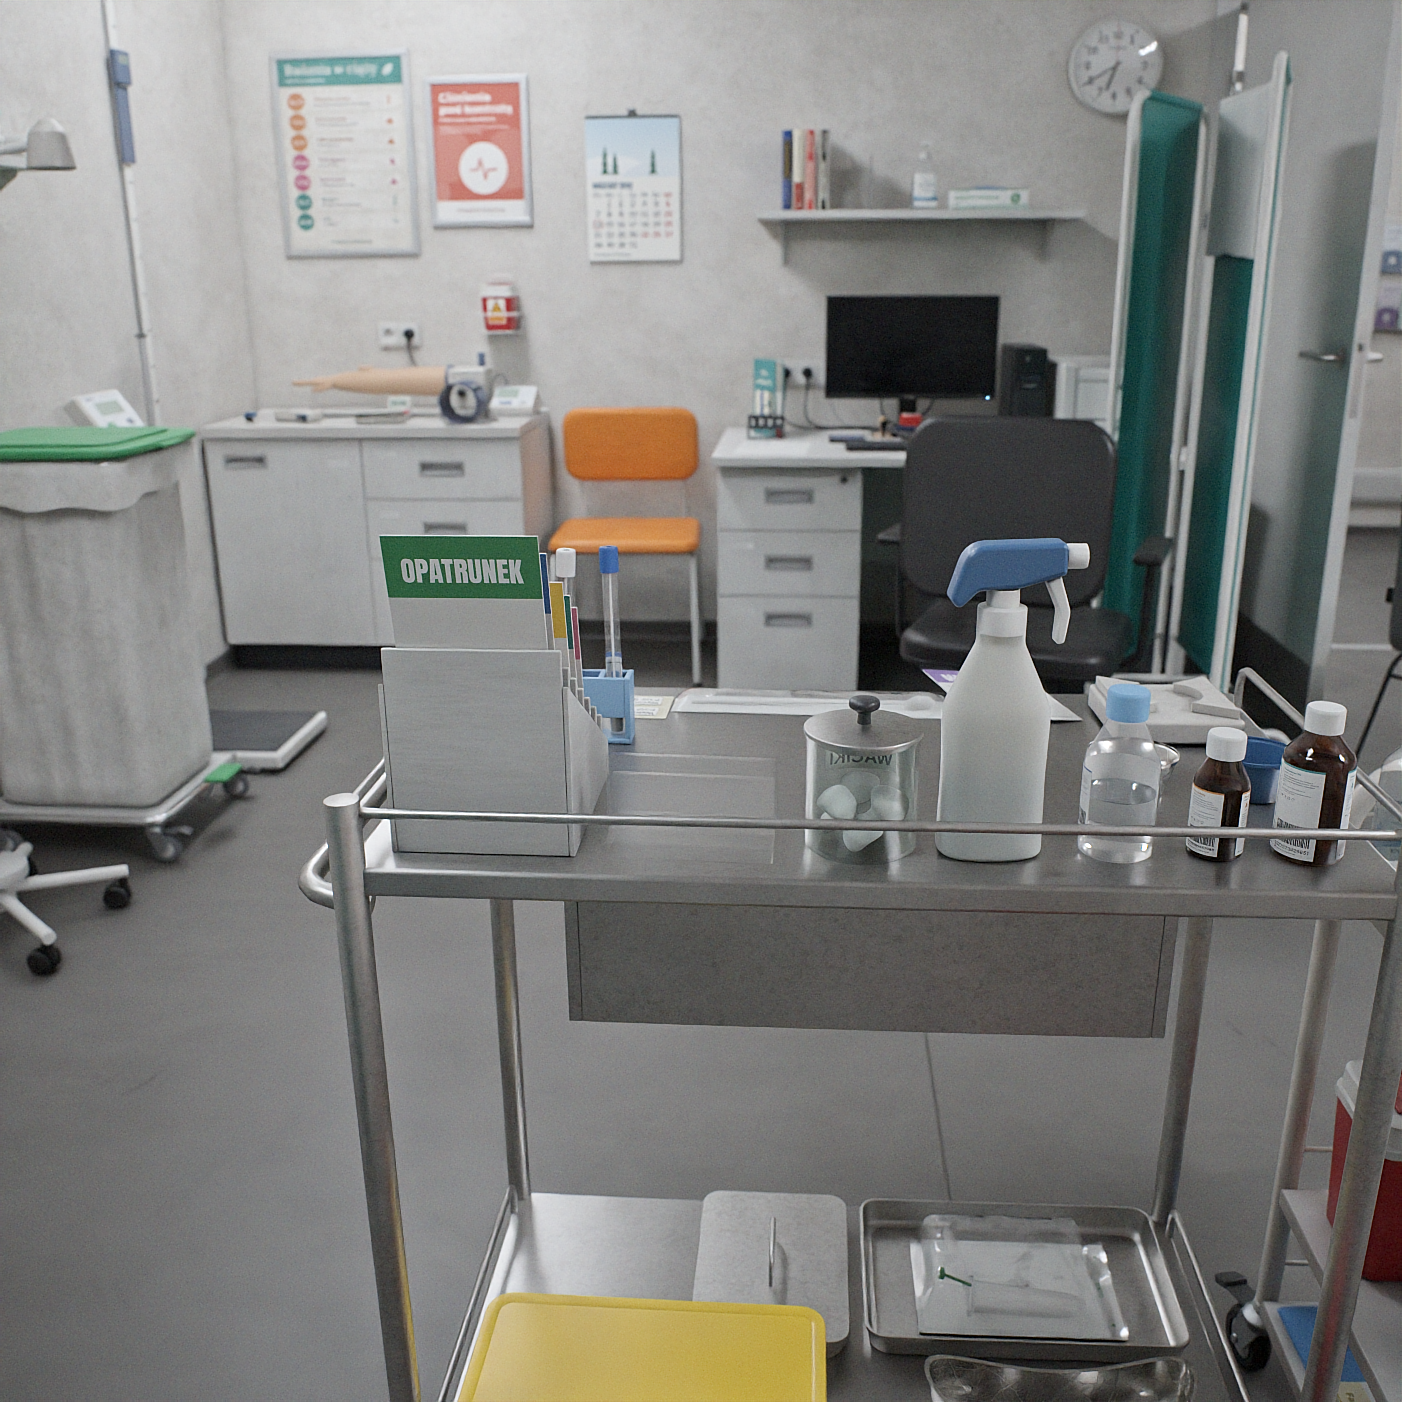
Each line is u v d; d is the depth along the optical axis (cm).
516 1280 138.0
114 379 359.2
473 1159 194.7
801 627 396.9
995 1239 143.2
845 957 94.1
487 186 427.3
